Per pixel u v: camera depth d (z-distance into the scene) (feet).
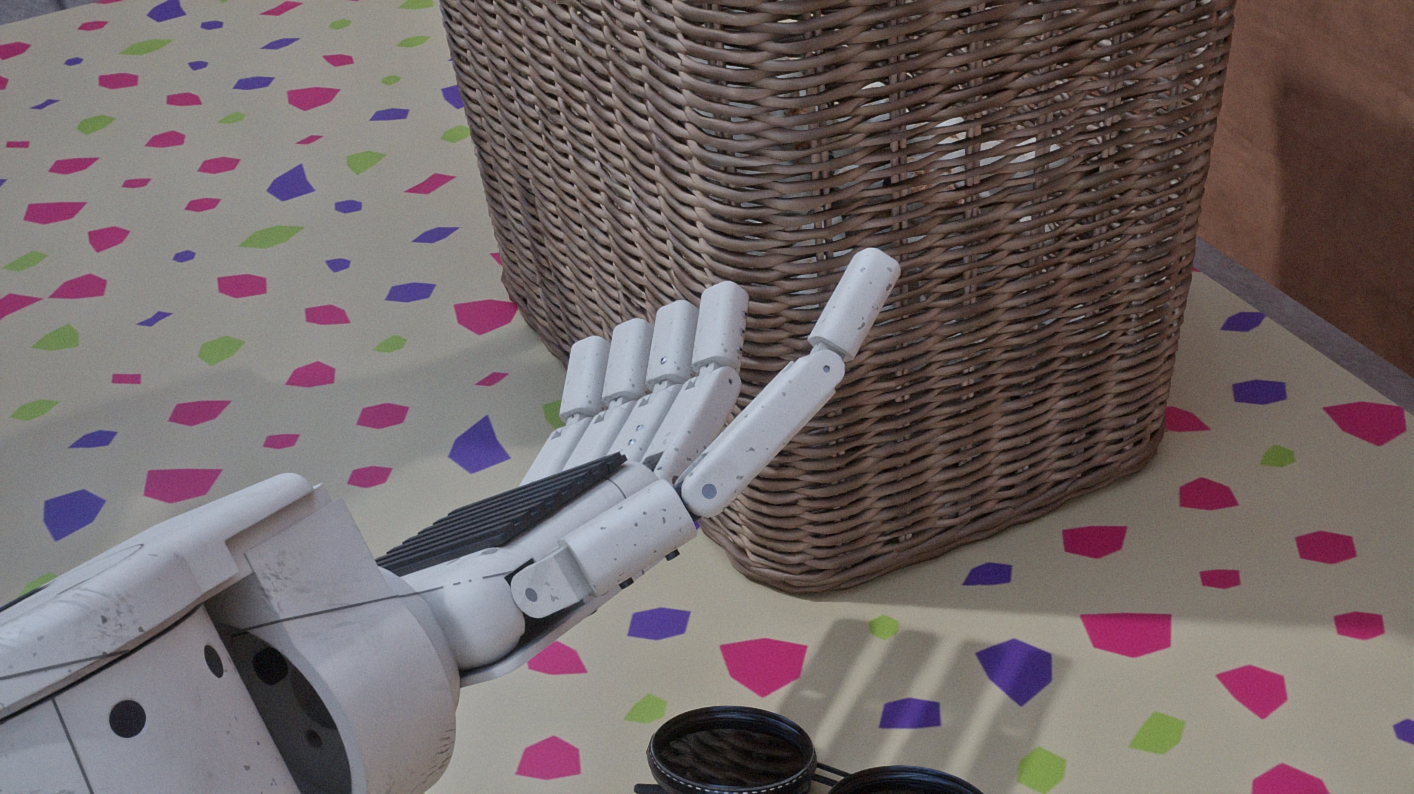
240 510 1.485
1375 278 3.136
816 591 2.374
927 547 2.392
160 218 3.318
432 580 1.645
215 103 3.681
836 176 2.018
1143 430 2.494
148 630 1.365
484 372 2.849
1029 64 2.051
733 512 2.371
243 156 3.488
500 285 3.050
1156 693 2.201
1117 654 2.259
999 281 2.209
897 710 2.210
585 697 2.266
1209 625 2.287
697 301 2.181
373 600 1.560
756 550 2.363
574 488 1.740
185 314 3.049
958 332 2.231
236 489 2.656
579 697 2.267
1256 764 2.101
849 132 2.003
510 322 2.958
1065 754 2.135
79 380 2.914
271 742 1.471
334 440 2.735
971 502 2.390
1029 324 2.259
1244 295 2.872
